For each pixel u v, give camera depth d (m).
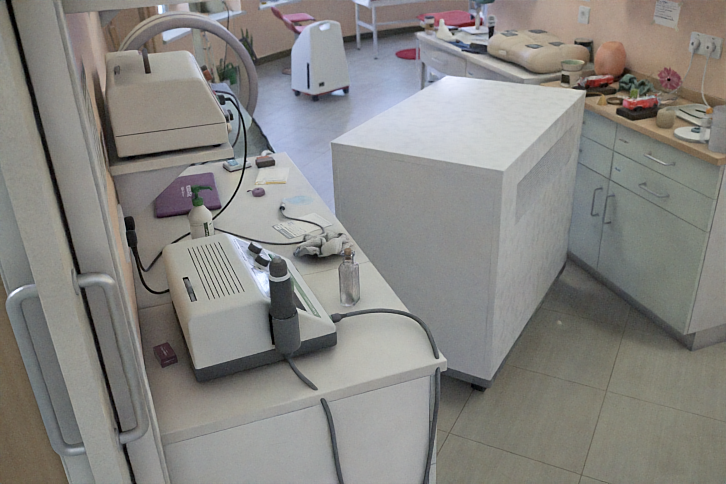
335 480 1.469
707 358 2.695
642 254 2.811
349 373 1.402
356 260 1.822
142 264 1.843
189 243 1.572
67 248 0.976
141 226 2.053
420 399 1.452
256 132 3.295
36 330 1.034
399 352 1.459
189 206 2.131
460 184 2.146
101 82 2.324
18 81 0.820
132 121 1.626
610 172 2.910
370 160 2.283
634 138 2.725
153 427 1.196
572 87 3.152
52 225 0.876
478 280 2.264
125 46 3.724
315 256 1.849
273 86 6.608
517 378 2.631
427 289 2.390
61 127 0.922
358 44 7.902
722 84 2.753
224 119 1.695
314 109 5.880
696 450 2.267
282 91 6.434
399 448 1.495
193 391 1.369
